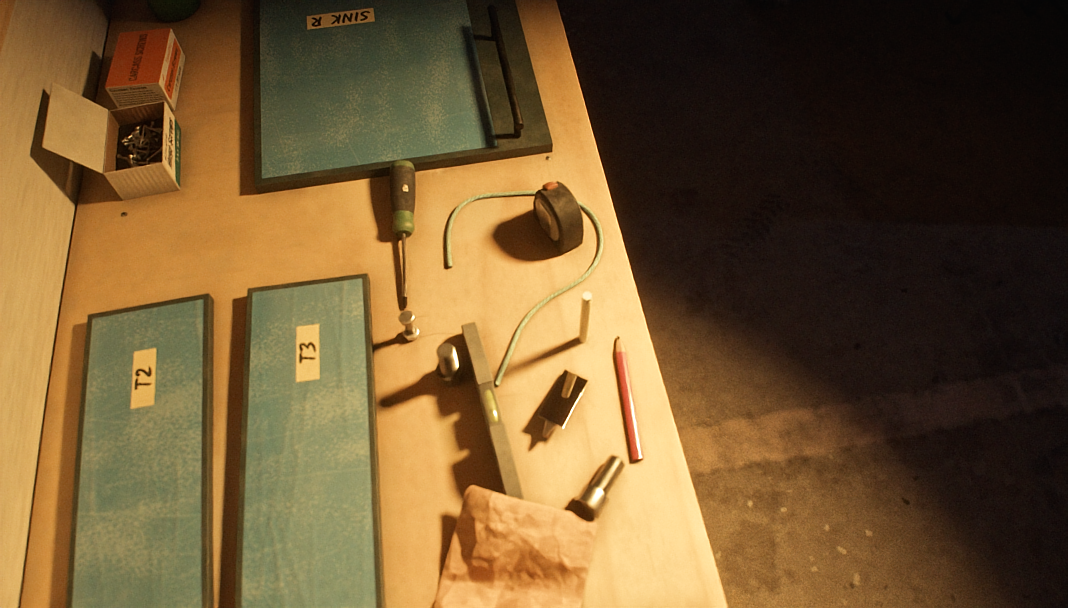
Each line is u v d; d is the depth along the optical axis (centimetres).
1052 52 224.0
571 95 108.0
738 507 155.0
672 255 186.3
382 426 82.7
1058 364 171.5
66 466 80.2
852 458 160.4
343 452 79.5
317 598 72.3
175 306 88.3
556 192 90.3
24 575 75.2
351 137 101.3
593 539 75.7
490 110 104.0
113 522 75.7
